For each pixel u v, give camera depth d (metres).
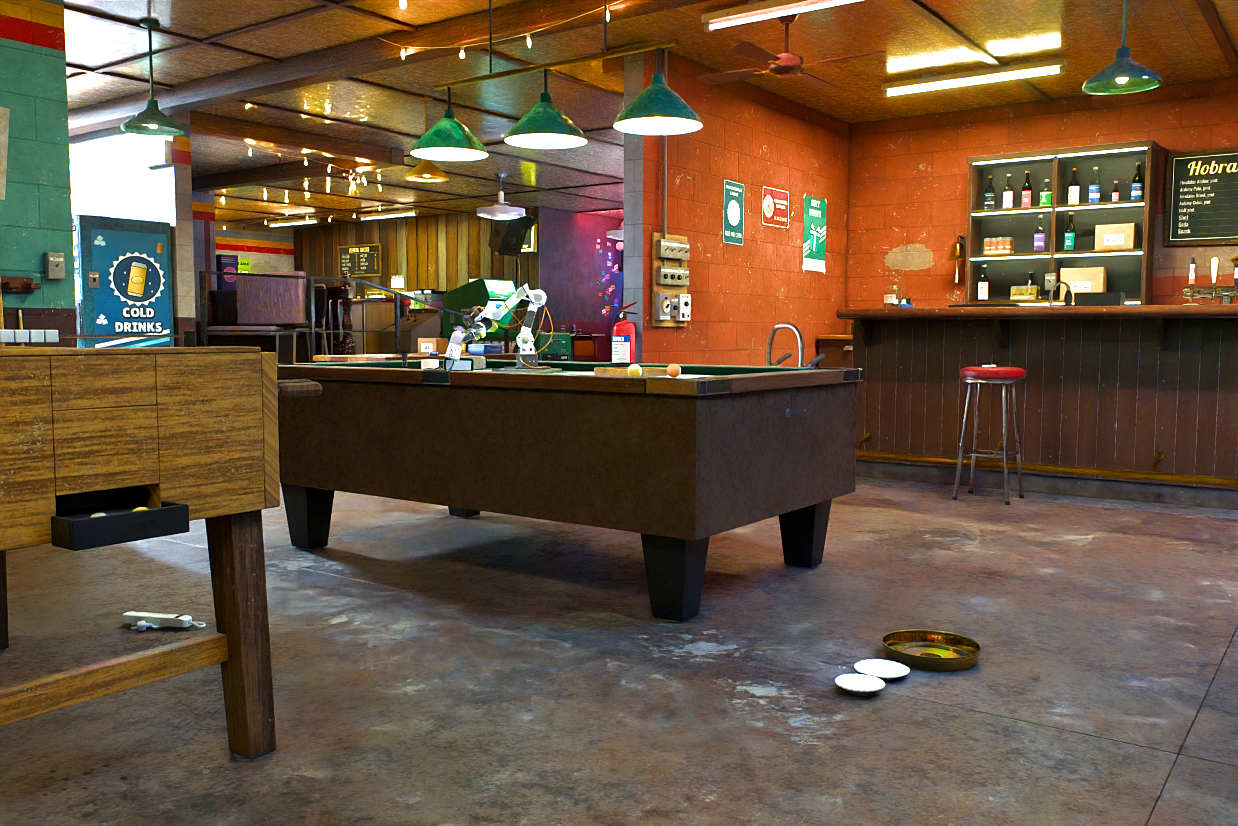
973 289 8.359
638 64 6.529
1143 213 7.742
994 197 8.285
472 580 3.963
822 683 2.813
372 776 2.218
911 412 6.593
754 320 7.837
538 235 15.107
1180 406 5.706
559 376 3.476
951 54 6.780
